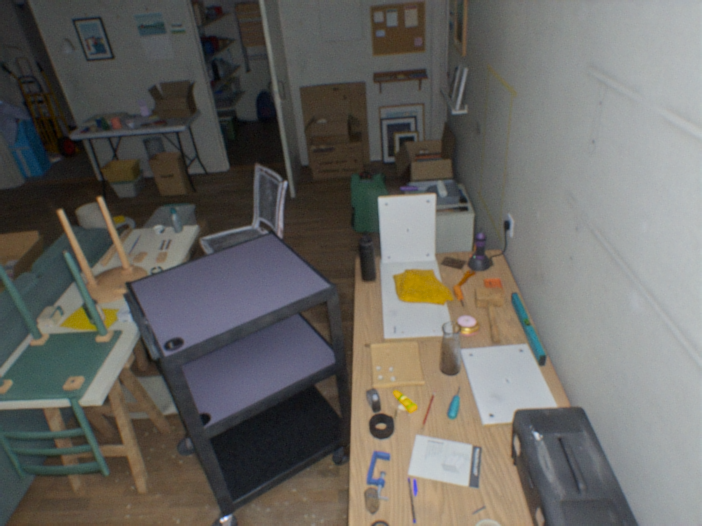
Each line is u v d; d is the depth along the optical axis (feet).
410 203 7.534
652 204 3.763
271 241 7.232
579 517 3.888
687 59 3.247
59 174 20.507
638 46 3.829
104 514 7.613
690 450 3.465
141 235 9.877
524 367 5.975
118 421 7.353
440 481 4.890
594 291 4.889
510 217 7.775
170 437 8.734
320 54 16.864
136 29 16.544
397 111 17.791
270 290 6.189
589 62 4.701
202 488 7.844
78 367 6.653
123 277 8.470
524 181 6.997
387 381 6.034
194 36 16.592
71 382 6.325
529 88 6.533
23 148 19.900
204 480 7.960
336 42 16.645
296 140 18.181
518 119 7.111
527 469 4.436
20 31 20.932
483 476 4.896
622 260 4.283
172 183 17.445
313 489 7.668
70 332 7.312
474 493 4.756
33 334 7.058
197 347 5.420
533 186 6.606
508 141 7.697
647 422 4.024
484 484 4.825
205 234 12.765
